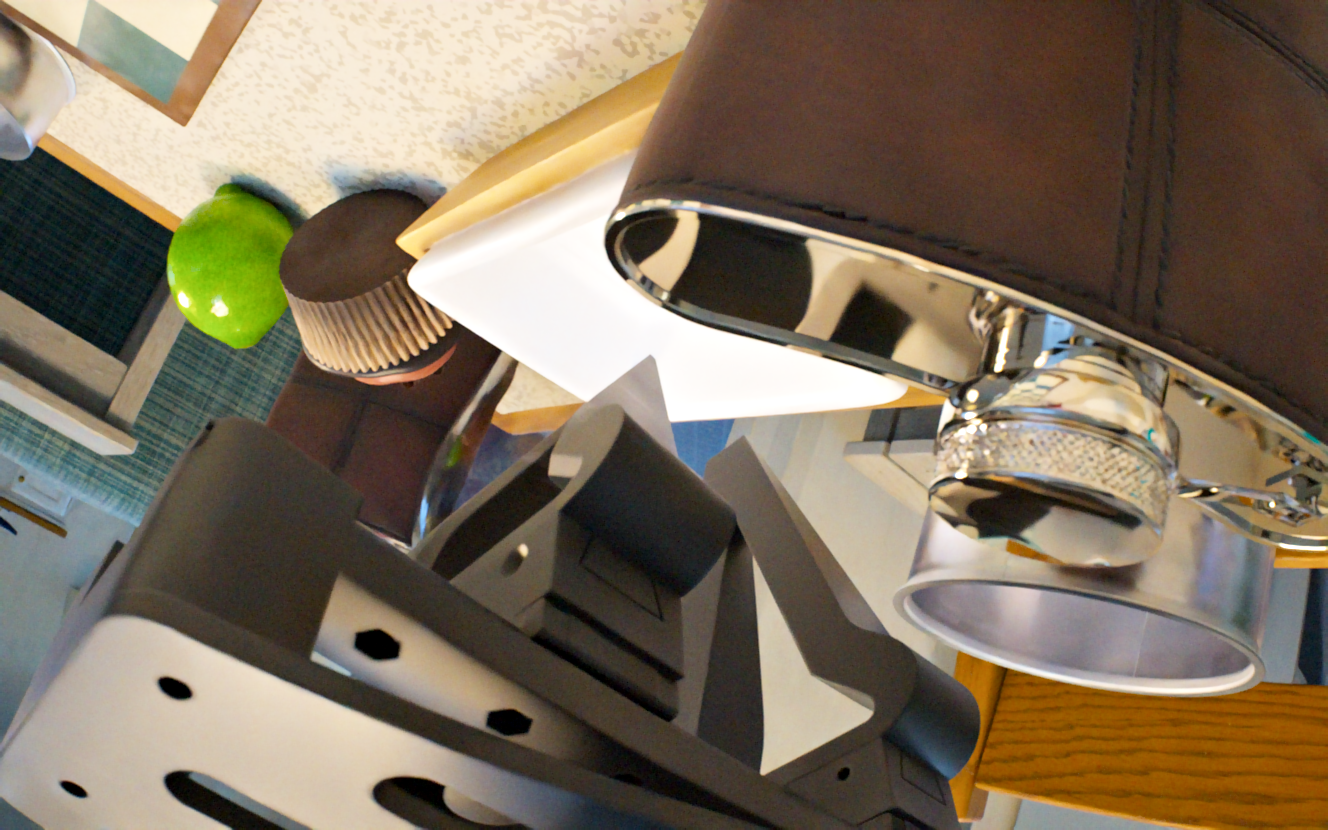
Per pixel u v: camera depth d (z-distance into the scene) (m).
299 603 0.069
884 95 0.083
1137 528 0.074
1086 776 0.469
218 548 0.066
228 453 0.073
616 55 0.214
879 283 0.083
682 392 0.273
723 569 0.171
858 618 0.150
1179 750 0.443
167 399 1.585
